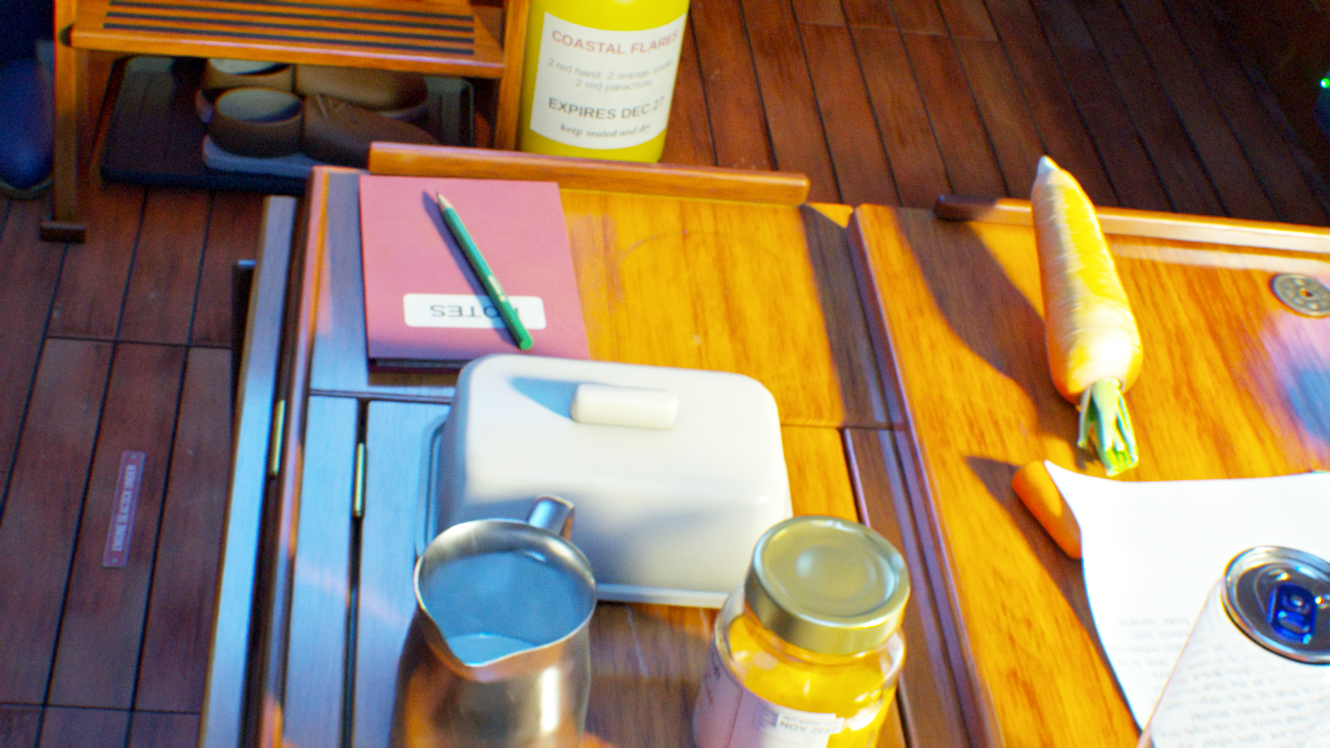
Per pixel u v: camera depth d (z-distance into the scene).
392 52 2.113
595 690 0.813
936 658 0.855
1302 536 0.951
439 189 1.052
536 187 1.066
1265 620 0.674
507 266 1.009
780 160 2.517
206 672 0.820
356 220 1.037
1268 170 2.685
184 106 2.413
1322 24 2.716
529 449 0.831
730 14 2.791
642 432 0.850
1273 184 2.658
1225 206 2.596
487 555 0.753
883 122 2.626
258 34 2.102
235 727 0.799
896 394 0.964
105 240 2.195
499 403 0.851
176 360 2.058
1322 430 1.022
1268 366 1.058
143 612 1.786
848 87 2.683
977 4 2.928
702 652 0.838
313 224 0.996
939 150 2.596
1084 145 2.659
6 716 1.670
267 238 1.052
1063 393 0.994
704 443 0.850
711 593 0.850
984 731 0.803
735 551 0.844
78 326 2.076
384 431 0.915
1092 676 0.860
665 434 0.851
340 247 1.017
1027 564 0.909
